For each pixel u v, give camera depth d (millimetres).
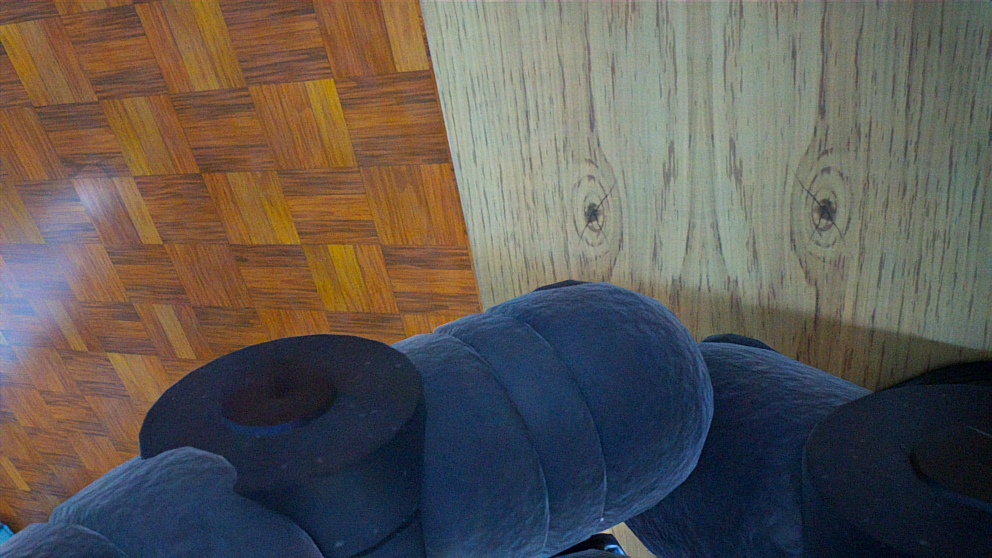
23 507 2767
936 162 349
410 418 60
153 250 1739
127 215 1702
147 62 1443
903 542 59
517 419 64
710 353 86
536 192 428
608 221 423
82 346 2055
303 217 1531
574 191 419
